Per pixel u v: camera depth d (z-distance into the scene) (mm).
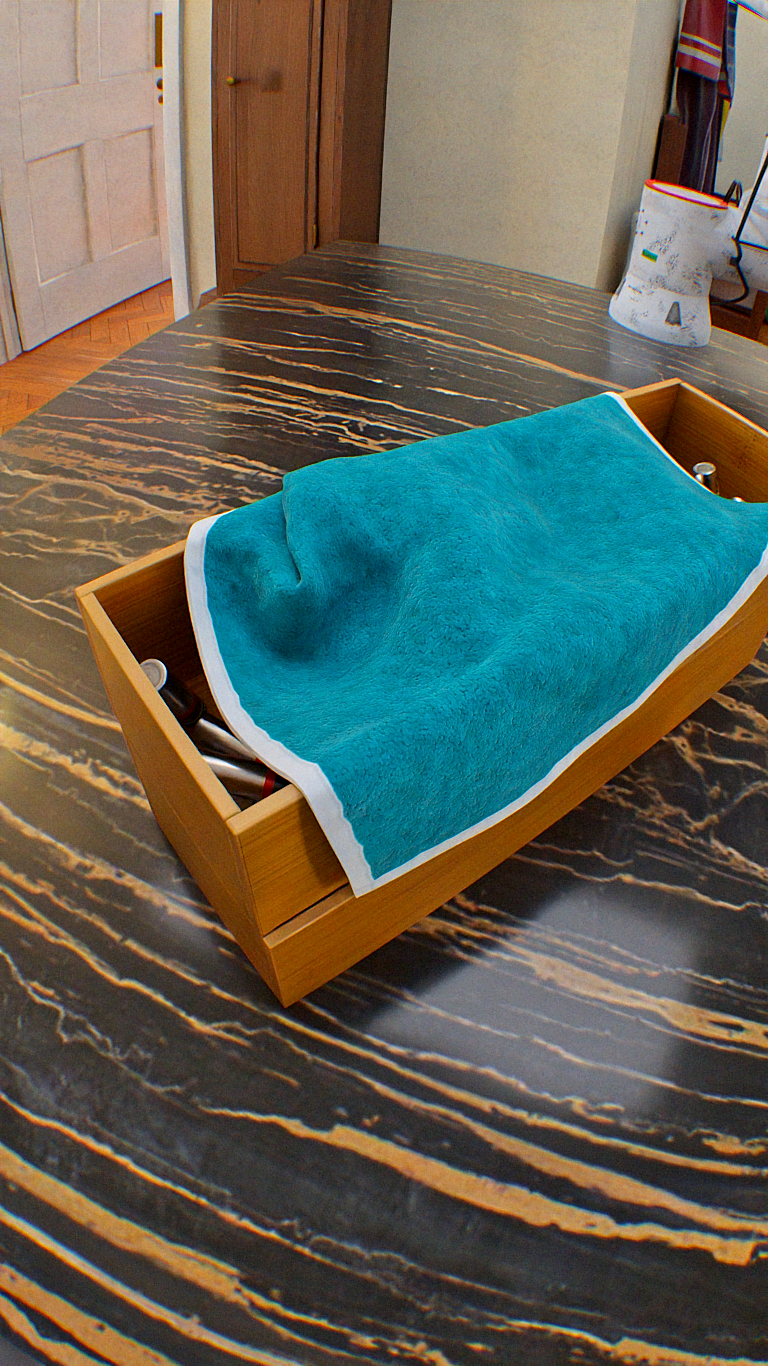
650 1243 246
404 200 1431
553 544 316
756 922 355
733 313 1910
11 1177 250
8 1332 195
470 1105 295
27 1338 195
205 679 337
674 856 382
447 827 266
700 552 296
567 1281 236
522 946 348
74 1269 226
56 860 363
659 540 306
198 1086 294
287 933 266
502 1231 255
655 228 772
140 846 373
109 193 2344
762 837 390
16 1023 302
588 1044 314
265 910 252
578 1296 231
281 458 610
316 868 255
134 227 2576
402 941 348
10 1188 247
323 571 288
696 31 1272
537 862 379
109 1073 293
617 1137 283
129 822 382
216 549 288
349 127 1187
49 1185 252
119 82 1997
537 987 334
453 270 990
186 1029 312
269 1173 270
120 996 319
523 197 1319
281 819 217
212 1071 299
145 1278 229
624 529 318
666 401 426
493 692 243
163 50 1264
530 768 274
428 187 1385
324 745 232
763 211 716
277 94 1137
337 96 1115
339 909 277
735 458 414
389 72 1191
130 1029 309
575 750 292
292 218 1359
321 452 618
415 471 304
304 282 923
